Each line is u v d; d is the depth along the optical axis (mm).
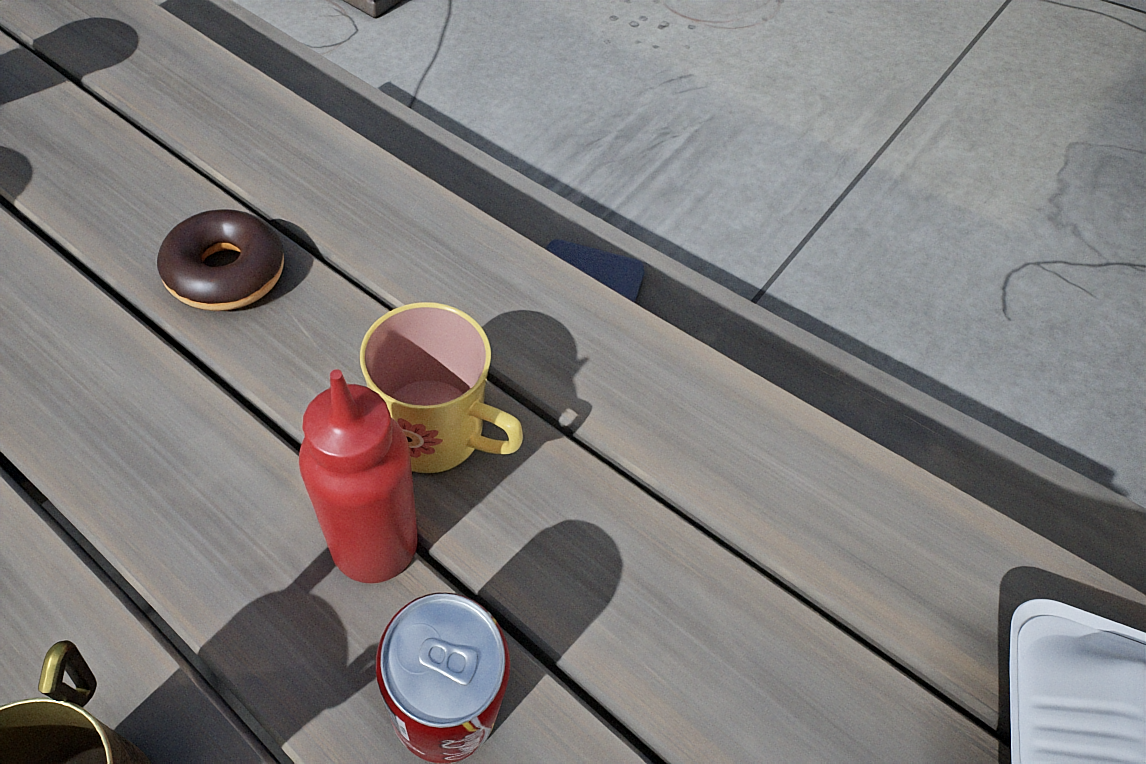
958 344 1537
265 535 509
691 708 451
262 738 1128
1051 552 508
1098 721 387
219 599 486
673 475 536
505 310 621
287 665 463
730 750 440
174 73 792
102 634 474
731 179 1811
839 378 971
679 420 562
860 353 1525
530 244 664
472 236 669
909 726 449
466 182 1178
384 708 450
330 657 465
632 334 607
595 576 494
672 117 1939
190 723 446
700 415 564
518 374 585
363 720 446
